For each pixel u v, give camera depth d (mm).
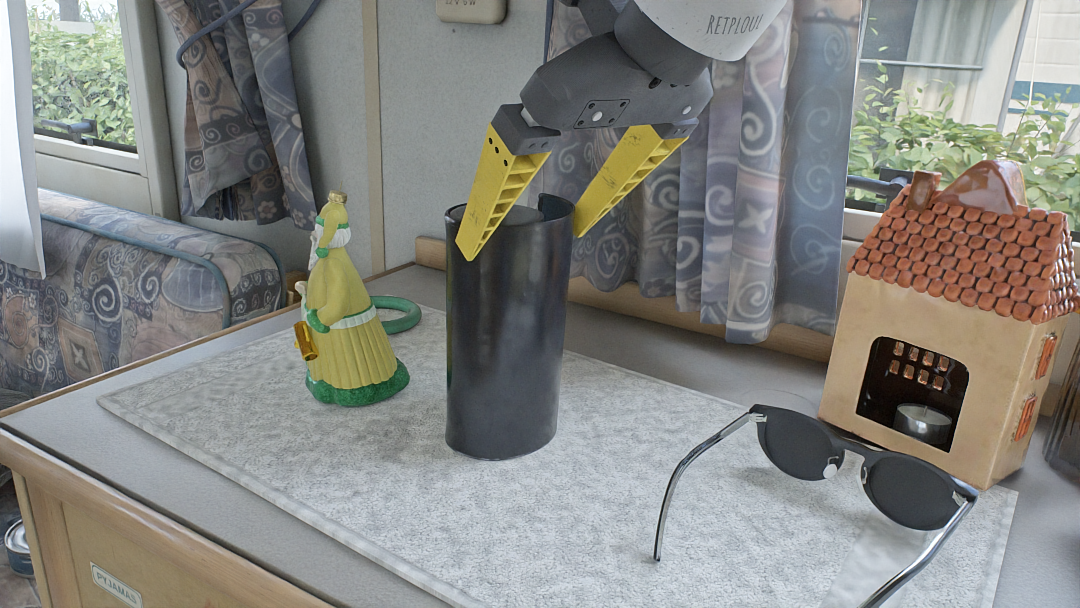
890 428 570
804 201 663
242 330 746
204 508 484
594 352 730
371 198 981
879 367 635
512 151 399
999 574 455
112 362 1004
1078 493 538
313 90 984
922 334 543
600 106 397
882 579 440
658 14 365
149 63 1102
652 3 365
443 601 417
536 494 504
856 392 585
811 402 651
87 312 1017
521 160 423
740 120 632
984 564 456
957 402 591
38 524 603
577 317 812
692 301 717
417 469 526
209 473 520
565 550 453
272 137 979
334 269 571
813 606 417
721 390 666
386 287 875
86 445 546
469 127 877
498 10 791
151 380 632
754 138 595
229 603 502
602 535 467
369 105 941
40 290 1063
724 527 479
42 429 564
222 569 439
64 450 539
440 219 936
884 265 559
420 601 416
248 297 923
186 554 452
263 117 1000
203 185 967
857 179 689
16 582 885
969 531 485
